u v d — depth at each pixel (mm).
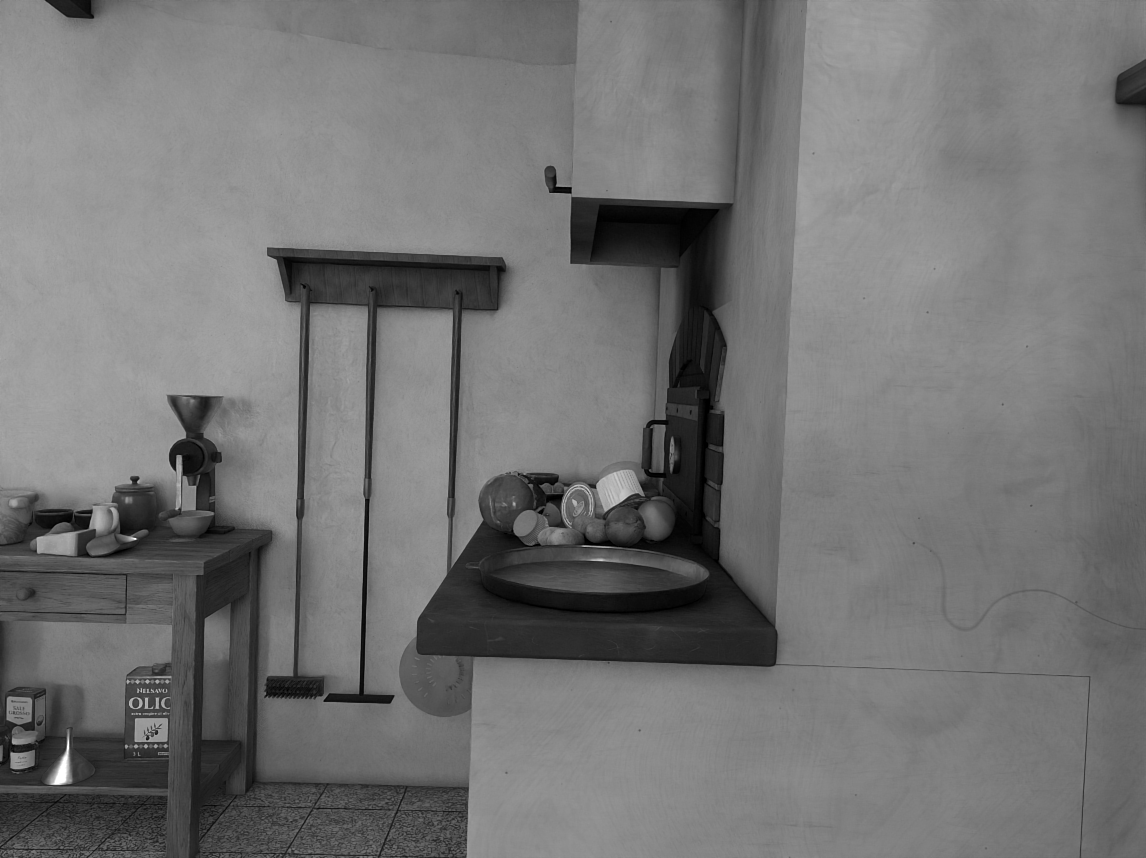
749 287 1312
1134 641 1085
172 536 2499
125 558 2173
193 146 2614
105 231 2621
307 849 2325
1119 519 1078
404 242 2635
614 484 1635
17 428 2643
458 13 2584
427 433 2664
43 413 2643
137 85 2603
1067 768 1091
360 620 2686
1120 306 1066
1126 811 1094
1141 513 1078
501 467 2671
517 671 1076
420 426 2663
